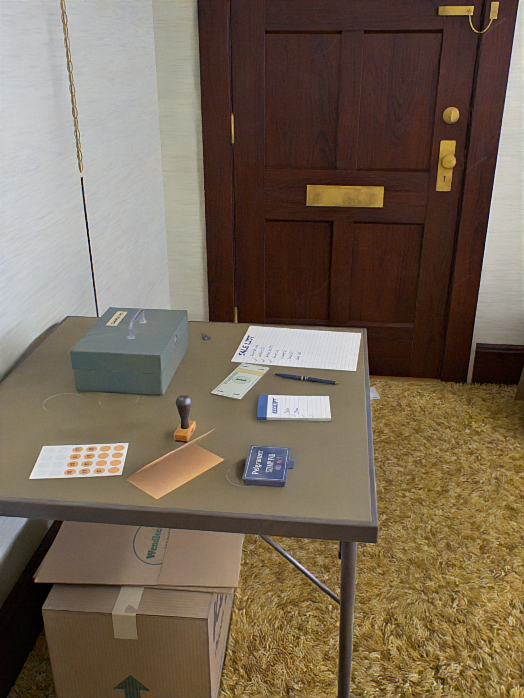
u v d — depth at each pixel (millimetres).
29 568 1689
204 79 2603
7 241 1517
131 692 1466
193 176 2780
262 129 2675
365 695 1579
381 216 2761
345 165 2696
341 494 1089
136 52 2378
